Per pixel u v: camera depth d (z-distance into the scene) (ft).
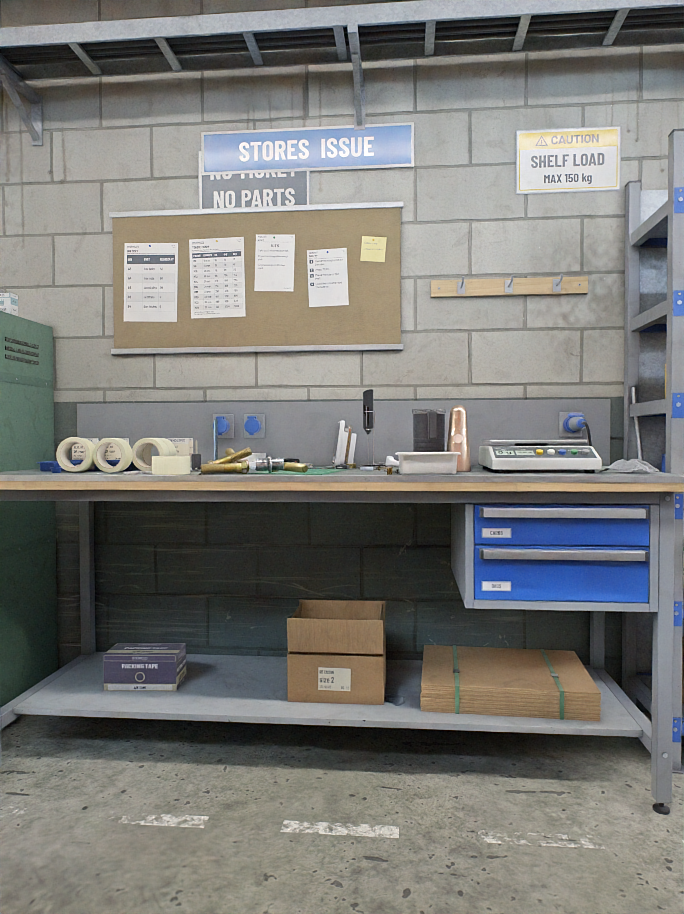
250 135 7.957
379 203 7.795
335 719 6.205
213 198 8.028
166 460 5.858
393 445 7.857
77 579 8.338
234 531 8.133
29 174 8.252
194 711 6.393
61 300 8.258
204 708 6.464
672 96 7.521
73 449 7.512
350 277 7.864
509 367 7.771
